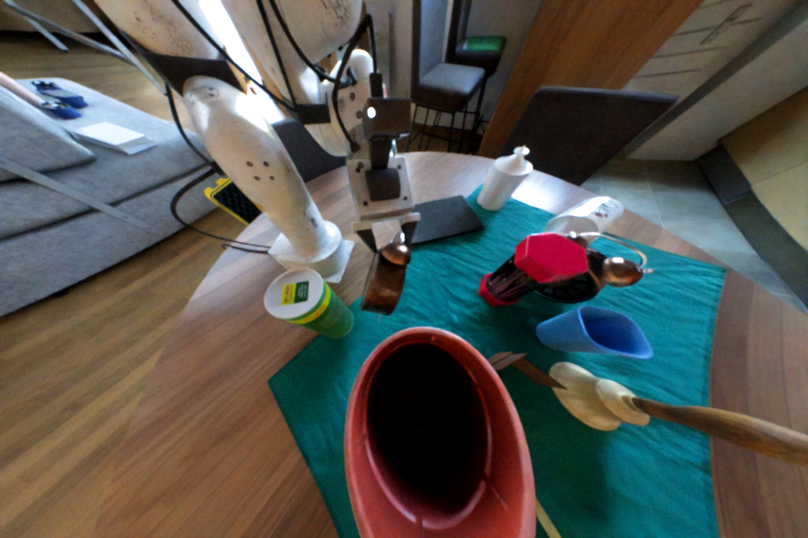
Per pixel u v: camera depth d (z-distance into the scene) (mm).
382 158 223
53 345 1077
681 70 1610
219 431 287
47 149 1035
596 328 303
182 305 1166
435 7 1160
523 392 307
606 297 394
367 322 361
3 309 1105
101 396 962
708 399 317
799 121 1478
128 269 1292
